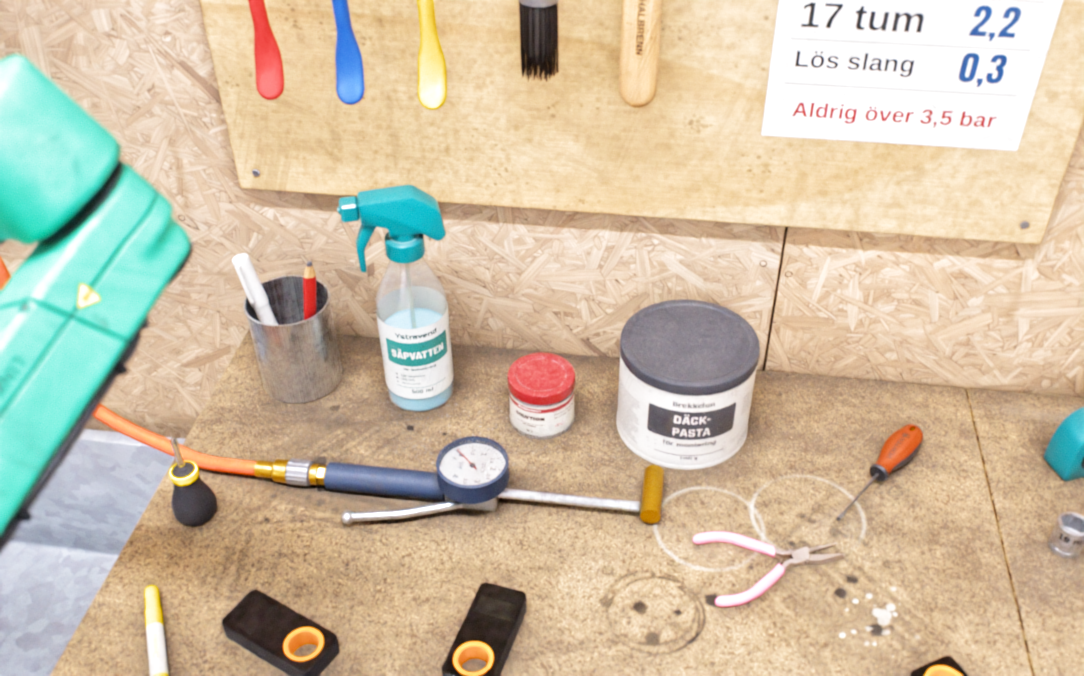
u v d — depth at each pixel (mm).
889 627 852
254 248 1096
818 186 940
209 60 966
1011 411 1043
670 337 974
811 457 998
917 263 993
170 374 1232
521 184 983
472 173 983
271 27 919
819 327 1056
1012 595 875
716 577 892
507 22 885
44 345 478
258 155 1004
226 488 976
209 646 846
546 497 942
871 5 832
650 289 1057
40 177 479
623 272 1048
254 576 898
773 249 1006
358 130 971
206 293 1145
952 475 978
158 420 1285
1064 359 1038
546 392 987
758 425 1032
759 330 1069
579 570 899
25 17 965
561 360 1022
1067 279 981
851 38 851
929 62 854
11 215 488
